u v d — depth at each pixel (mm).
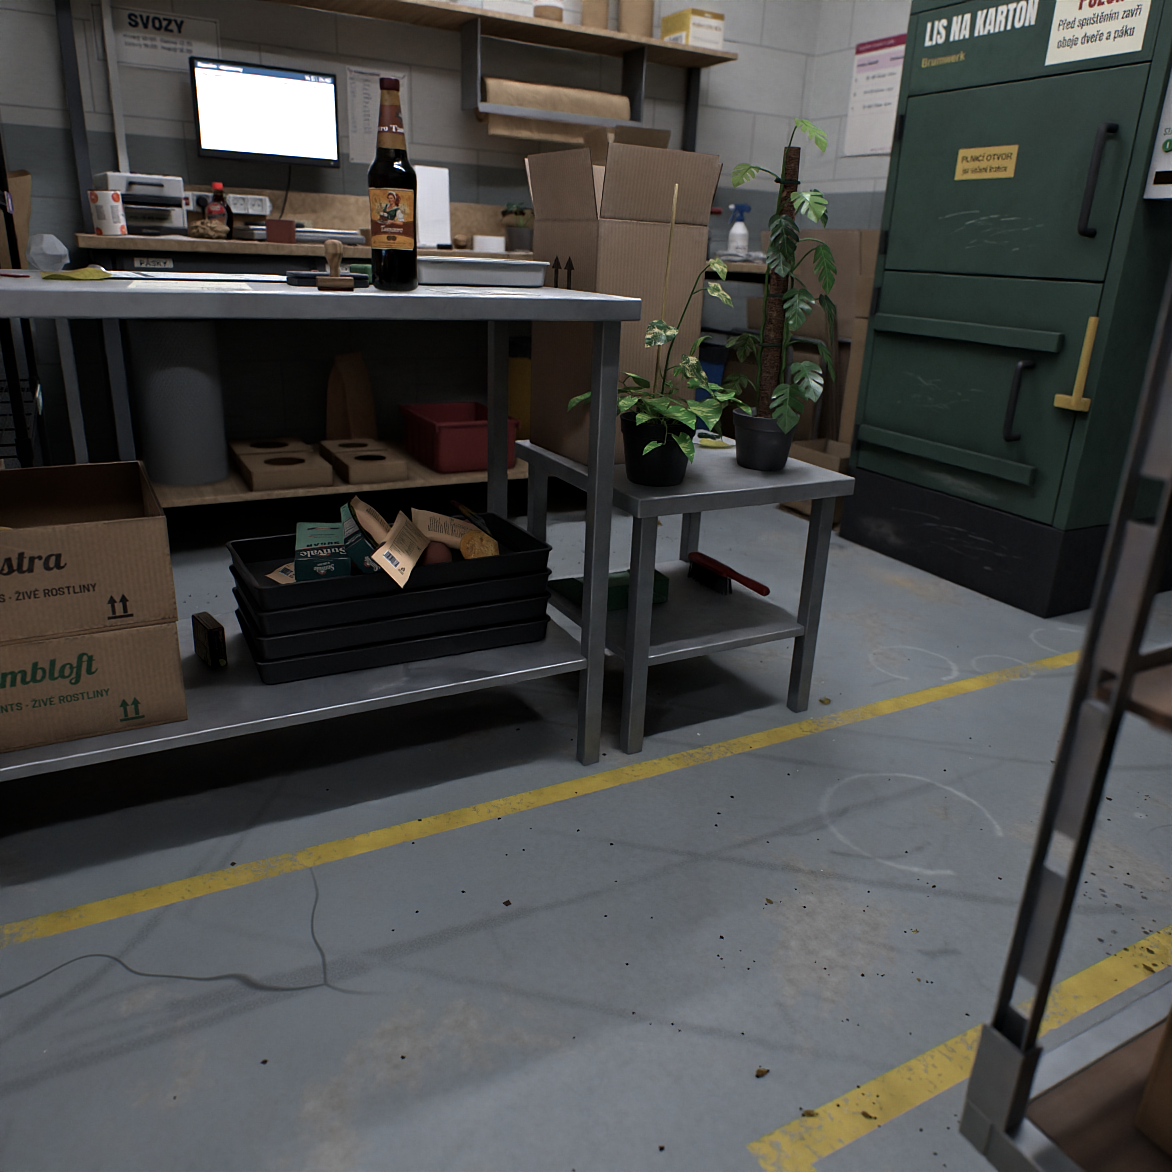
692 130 3700
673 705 1990
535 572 1755
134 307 1125
